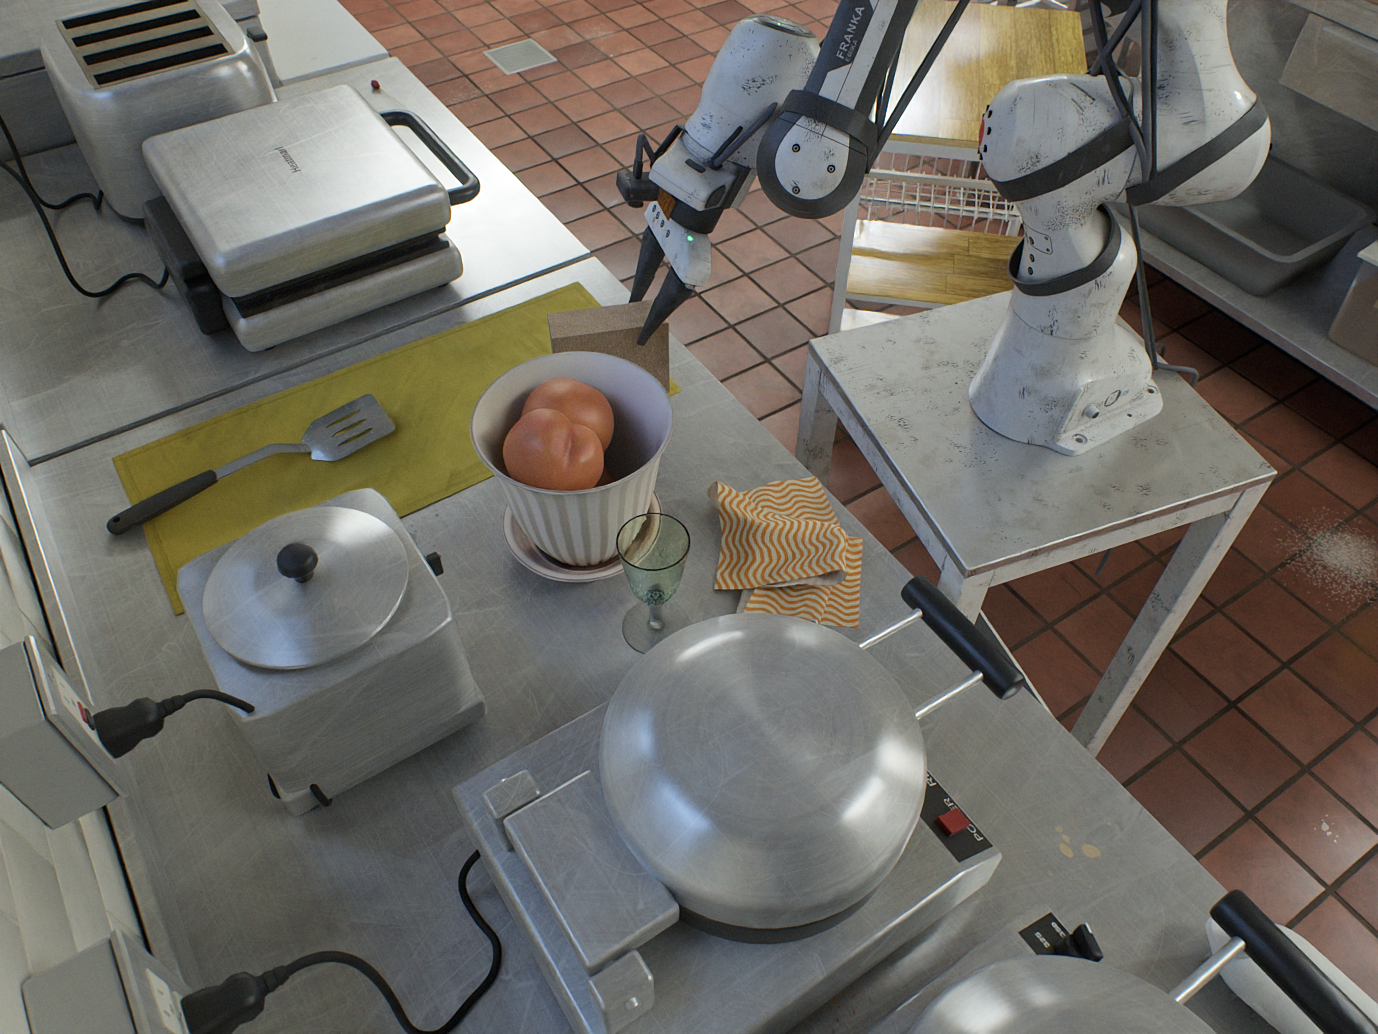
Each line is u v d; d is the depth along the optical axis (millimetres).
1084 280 1024
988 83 2037
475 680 982
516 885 750
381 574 834
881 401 1221
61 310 1338
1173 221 2588
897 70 2069
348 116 1368
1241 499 1168
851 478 2377
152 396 1234
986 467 1153
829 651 759
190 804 900
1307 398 2562
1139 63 3145
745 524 1072
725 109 1002
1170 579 1315
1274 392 2575
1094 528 1096
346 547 847
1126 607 2147
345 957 628
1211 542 1228
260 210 1225
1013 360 1134
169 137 1331
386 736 873
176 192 1254
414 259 1314
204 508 1119
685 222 1079
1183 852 877
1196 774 1902
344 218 1221
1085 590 2174
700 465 1166
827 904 670
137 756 929
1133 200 951
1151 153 915
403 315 1336
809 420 1364
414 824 889
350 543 850
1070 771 925
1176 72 894
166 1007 550
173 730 946
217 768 922
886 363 1265
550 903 680
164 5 1511
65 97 1354
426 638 819
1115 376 1140
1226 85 900
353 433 1183
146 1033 508
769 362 2639
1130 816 898
